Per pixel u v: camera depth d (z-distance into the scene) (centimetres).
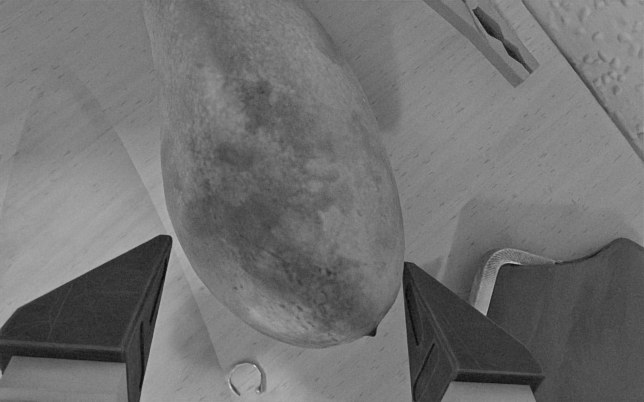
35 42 19.6
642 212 22.9
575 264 20.9
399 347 21.4
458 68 21.9
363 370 21.2
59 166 19.7
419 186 21.6
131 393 12.6
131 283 13.7
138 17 20.2
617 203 22.8
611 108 25.1
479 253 21.9
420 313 16.3
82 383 10.9
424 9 21.7
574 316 20.6
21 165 19.5
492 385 13.8
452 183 21.8
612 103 24.8
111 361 11.5
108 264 14.3
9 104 19.5
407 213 21.5
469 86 21.9
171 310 20.2
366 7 21.4
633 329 20.7
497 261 20.7
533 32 22.3
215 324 20.4
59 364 11.1
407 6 21.6
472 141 21.9
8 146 19.5
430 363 15.2
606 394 20.4
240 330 20.5
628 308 20.8
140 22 20.2
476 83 22.0
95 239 19.8
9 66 19.5
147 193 20.1
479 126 22.0
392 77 21.5
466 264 21.8
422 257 21.6
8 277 19.4
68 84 19.8
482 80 22.0
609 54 22.8
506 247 22.1
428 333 15.5
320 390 20.9
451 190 21.8
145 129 20.2
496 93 22.1
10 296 19.4
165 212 20.2
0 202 19.4
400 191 21.5
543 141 22.3
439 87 21.8
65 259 19.7
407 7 21.6
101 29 20.0
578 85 22.6
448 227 21.7
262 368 20.6
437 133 21.7
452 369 13.5
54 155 19.7
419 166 21.6
